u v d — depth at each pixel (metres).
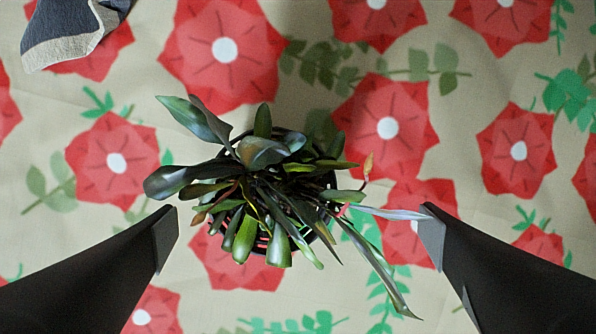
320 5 0.217
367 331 0.241
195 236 0.223
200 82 0.214
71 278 0.078
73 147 0.210
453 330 0.248
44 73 0.205
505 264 0.083
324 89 0.222
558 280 0.073
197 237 0.224
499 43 0.231
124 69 0.209
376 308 0.240
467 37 0.228
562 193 0.247
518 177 0.242
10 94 0.204
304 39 0.218
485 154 0.237
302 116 0.222
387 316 0.242
